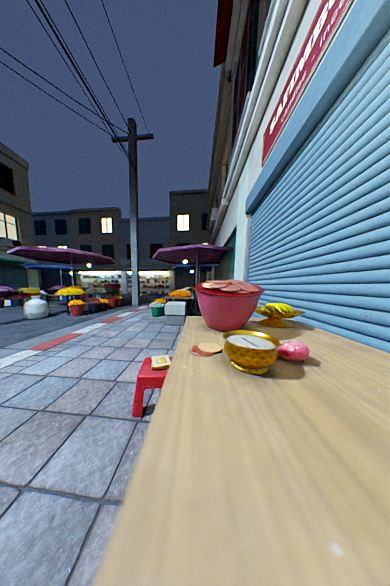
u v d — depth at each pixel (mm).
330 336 544
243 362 296
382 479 140
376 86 617
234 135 2593
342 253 746
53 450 651
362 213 657
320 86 798
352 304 691
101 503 497
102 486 537
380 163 597
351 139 714
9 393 990
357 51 637
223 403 229
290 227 1181
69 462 608
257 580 91
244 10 2226
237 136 2346
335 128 807
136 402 820
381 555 100
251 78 1881
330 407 223
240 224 2346
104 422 786
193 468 147
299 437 178
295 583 91
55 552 404
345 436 180
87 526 448
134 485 135
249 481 138
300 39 1003
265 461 154
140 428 755
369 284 633
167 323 2717
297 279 1076
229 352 320
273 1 1233
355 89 701
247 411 215
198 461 153
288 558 99
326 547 103
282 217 1288
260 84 1388
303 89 944
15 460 613
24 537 427
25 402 916
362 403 231
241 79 2197
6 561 390
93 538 427
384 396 247
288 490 132
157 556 99
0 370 1254
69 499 504
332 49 729
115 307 4792
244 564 97
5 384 1079
